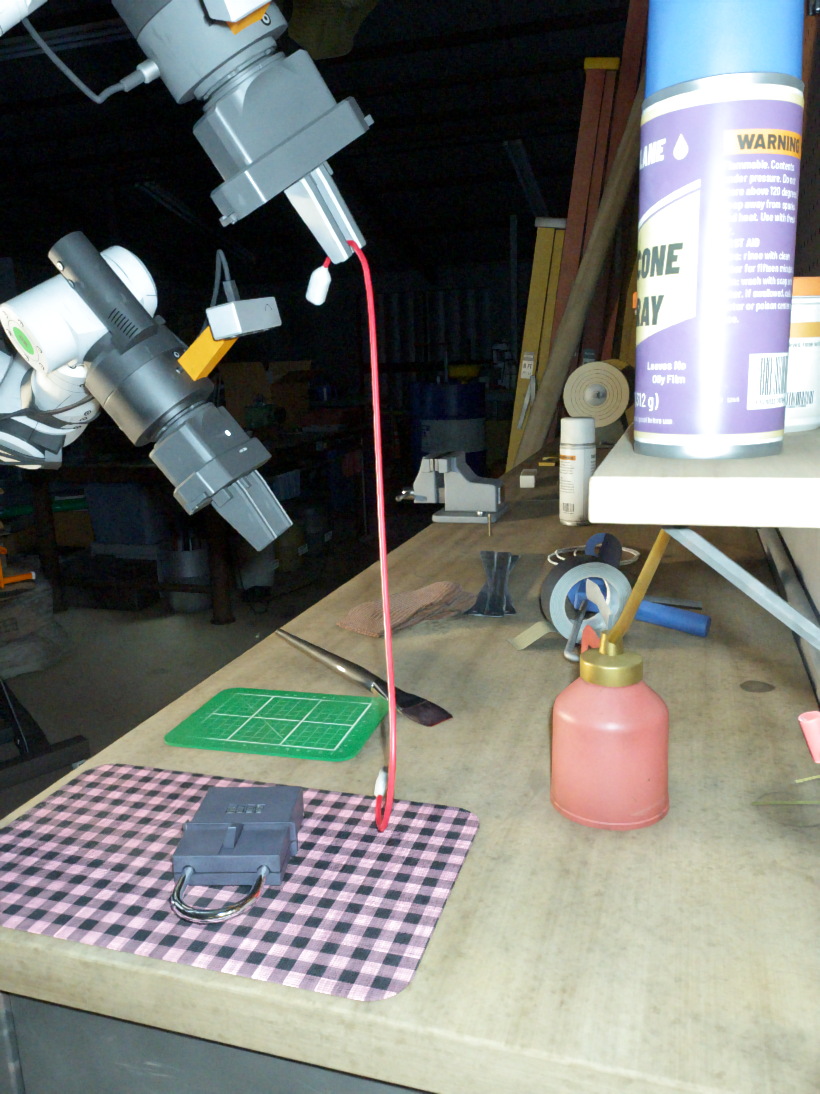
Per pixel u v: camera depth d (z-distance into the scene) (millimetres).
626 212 3659
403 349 12667
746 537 1474
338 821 615
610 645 600
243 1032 461
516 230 10073
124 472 4167
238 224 10916
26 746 2571
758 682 840
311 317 12812
